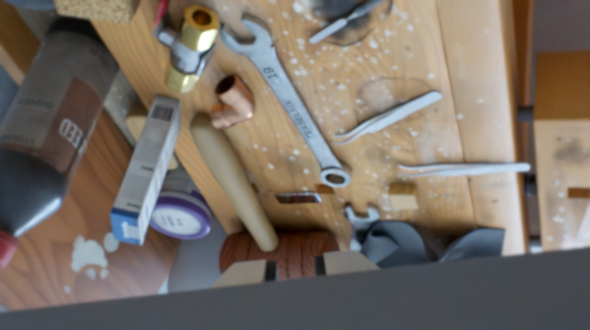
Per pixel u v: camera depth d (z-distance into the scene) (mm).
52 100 712
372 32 643
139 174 718
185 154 847
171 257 1055
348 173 797
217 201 914
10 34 773
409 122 728
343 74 692
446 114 708
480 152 743
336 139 771
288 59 690
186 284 984
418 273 62
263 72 699
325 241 887
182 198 920
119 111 888
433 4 606
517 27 1006
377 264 913
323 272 148
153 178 721
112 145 908
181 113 787
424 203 832
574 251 63
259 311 58
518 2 1031
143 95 775
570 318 50
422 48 647
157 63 731
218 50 699
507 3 655
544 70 722
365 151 778
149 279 1023
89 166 882
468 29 620
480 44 631
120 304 63
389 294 58
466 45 635
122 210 696
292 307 58
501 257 63
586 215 792
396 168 791
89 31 760
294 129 772
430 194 817
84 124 728
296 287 62
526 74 960
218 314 58
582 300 53
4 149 682
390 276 62
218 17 665
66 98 718
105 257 939
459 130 729
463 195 806
